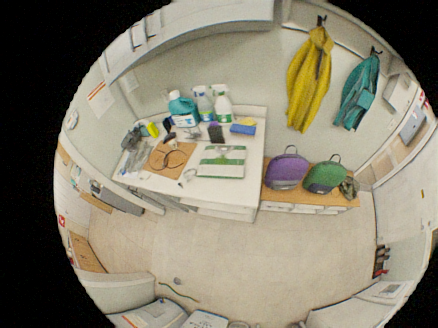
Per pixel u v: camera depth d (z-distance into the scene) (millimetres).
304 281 988
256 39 290
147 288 726
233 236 1247
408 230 457
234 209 888
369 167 1662
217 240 1224
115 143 541
